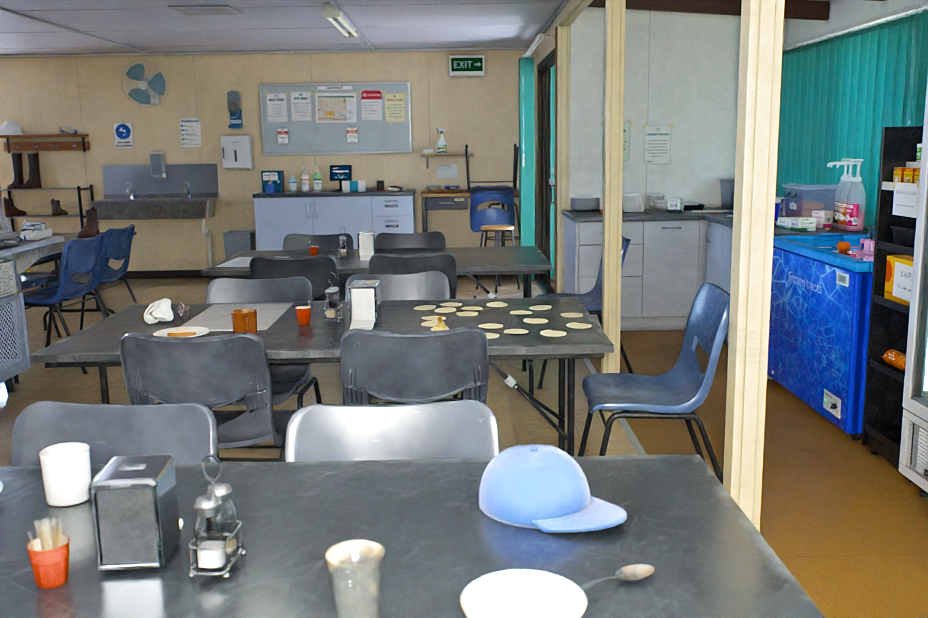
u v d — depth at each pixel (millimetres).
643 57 6893
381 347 2681
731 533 1442
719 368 5480
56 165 9466
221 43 8564
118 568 1334
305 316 3164
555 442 4173
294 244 5635
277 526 1497
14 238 4694
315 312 3426
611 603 1229
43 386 5313
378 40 8520
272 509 1567
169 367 2686
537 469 1493
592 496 1602
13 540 1459
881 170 3756
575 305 3486
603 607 1219
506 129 9434
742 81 2449
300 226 9115
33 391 5205
